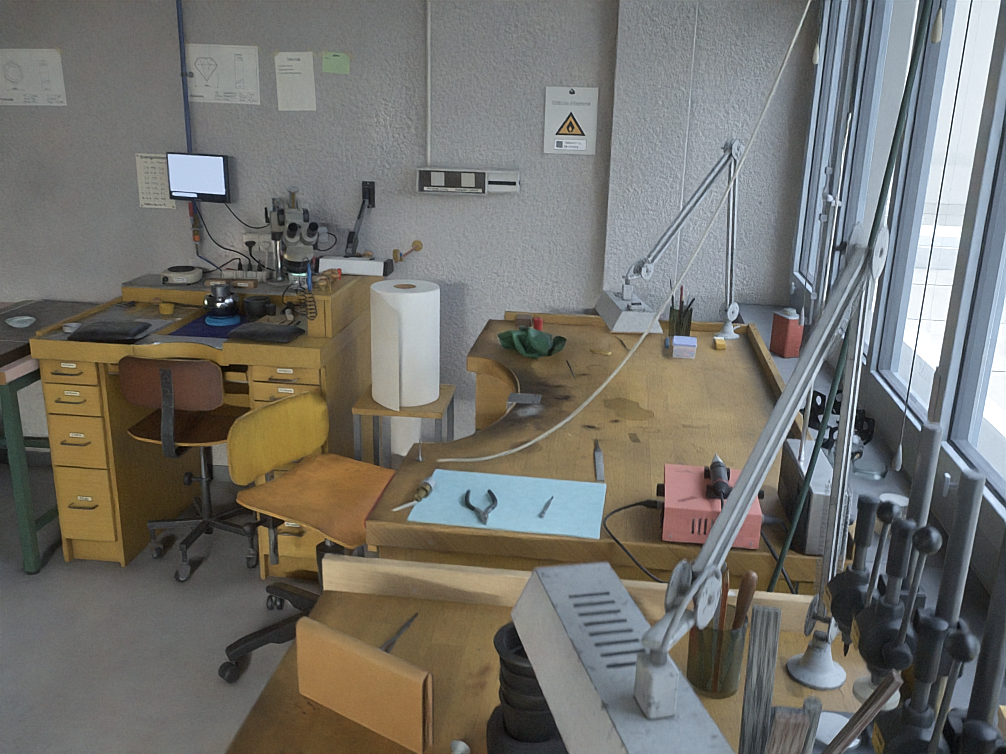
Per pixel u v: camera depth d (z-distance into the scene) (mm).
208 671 2772
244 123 3602
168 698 2648
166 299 3595
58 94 3663
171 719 2562
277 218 3307
